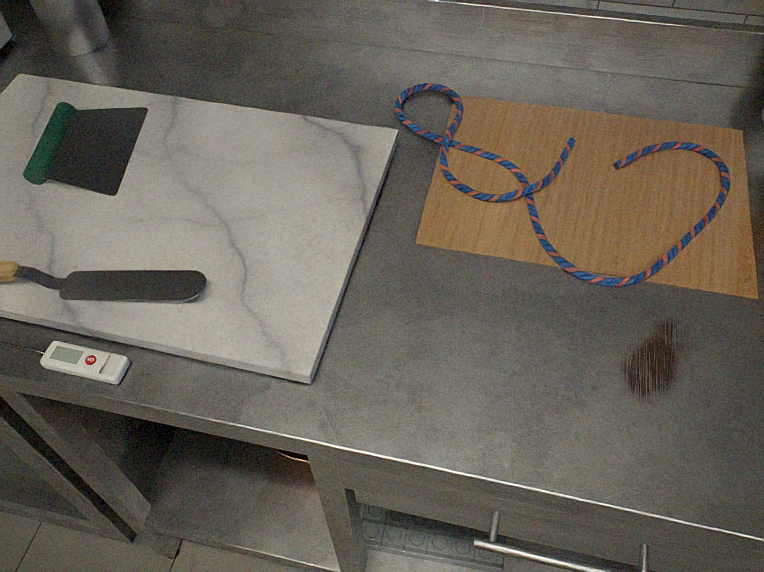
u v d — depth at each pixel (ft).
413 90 3.435
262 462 4.587
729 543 2.206
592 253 2.810
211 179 3.034
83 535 5.165
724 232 2.851
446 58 3.617
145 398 2.495
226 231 2.851
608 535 2.501
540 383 2.475
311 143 3.150
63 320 2.614
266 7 3.674
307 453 2.461
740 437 2.330
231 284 2.688
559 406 2.419
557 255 2.767
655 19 3.254
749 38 3.194
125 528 4.622
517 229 2.899
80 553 5.087
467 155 3.173
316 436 2.384
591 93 3.410
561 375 2.491
